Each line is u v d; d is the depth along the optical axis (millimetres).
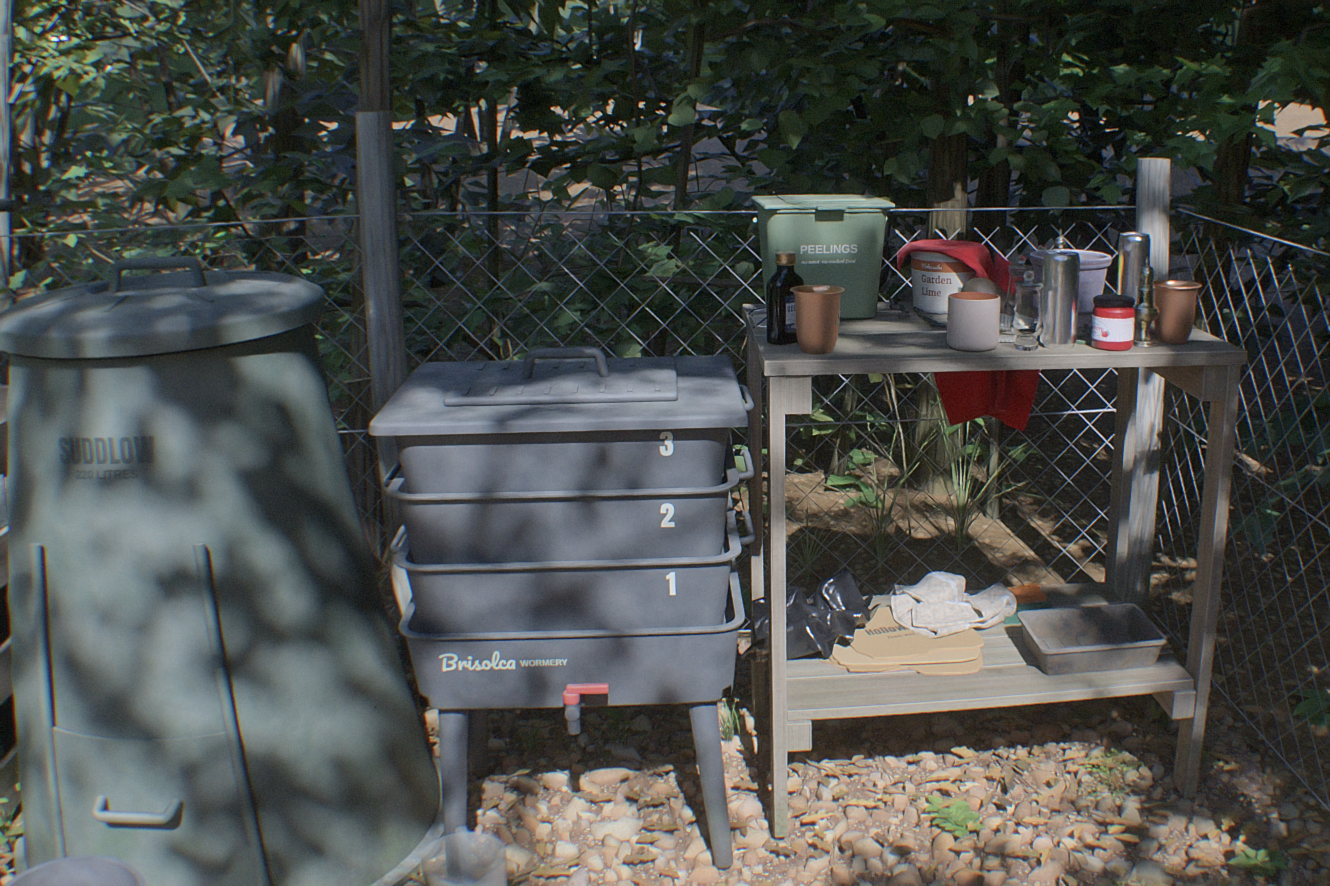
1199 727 2082
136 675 1581
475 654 1767
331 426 1863
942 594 2309
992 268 2248
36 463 1571
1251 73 3044
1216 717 2385
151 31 2969
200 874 1604
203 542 1605
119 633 1571
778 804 1994
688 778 2217
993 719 2397
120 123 2550
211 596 1602
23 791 1681
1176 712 2073
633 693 1823
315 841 1715
